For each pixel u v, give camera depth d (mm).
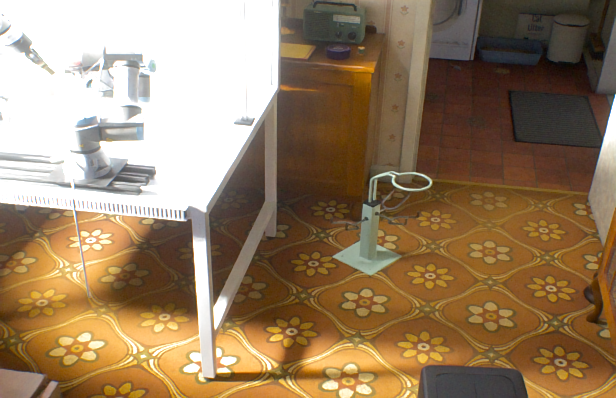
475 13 5312
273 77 3099
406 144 3870
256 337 2951
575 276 3339
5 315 3026
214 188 2403
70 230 3548
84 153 2337
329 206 3784
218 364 2821
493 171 4133
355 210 3630
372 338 2963
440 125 4607
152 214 2327
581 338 2993
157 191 2379
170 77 3163
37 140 2653
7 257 3356
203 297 2531
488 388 2114
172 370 2788
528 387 2759
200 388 2715
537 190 3964
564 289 3257
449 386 2117
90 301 3112
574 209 3817
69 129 2296
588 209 3820
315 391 2717
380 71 3664
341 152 3445
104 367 2793
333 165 3485
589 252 3498
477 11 5409
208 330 2609
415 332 2999
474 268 3371
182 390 2705
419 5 3480
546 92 5084
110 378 2746
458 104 4882
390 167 3962
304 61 3230
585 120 4704
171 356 2850
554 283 3292
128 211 2334
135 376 2758
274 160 3289
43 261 3337
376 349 2910
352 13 3341
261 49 3085
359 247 3478
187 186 2410
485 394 2095
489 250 3492
